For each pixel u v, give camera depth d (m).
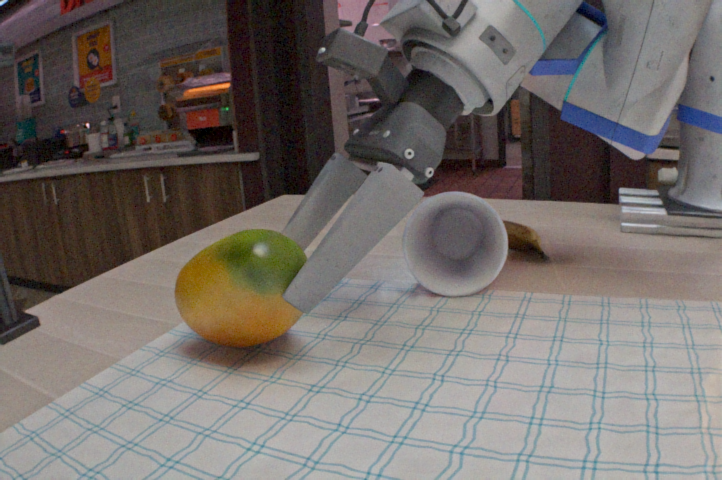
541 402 0.341
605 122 0.462
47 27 3.518
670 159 1.754
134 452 0.312
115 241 2.857
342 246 0.364
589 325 0.438
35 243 3.224
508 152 7.804
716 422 0.277
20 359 0.440
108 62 3.445
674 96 0.421
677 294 0.474
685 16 0.361
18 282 3.572
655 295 0.480
